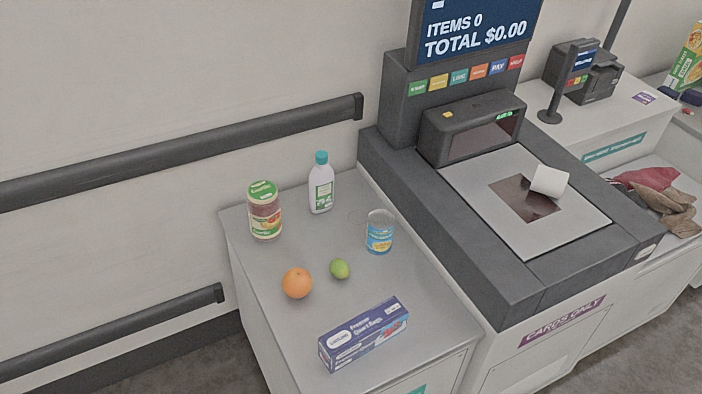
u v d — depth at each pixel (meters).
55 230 1.309
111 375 1.776
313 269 1.360
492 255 1.219
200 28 1.155
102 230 1.377
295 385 1.145
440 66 1.360
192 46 1.173
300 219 1.490
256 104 1.355
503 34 1.381
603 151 1.689
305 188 1.586
